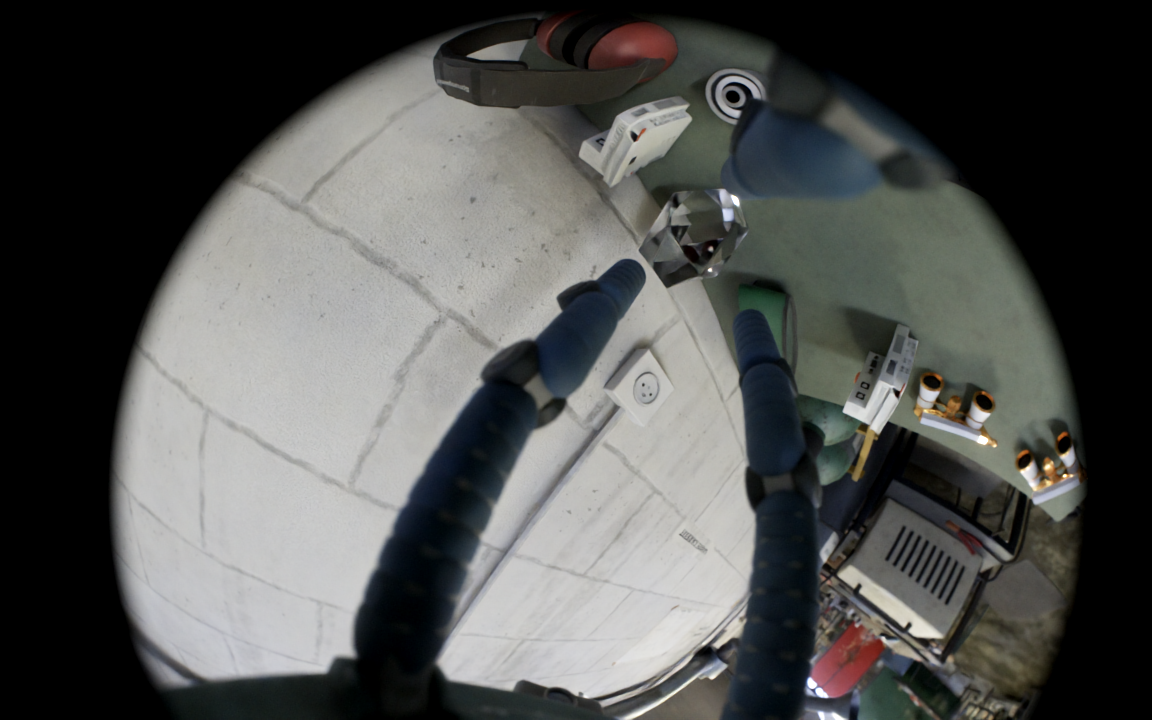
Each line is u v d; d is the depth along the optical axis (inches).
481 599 15.13
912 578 17.48
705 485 22.39
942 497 27.62
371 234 4.35
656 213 8.41
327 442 7.24
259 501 5.93
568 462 14.07
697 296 12.13
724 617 68.49
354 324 5.88
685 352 13.92
